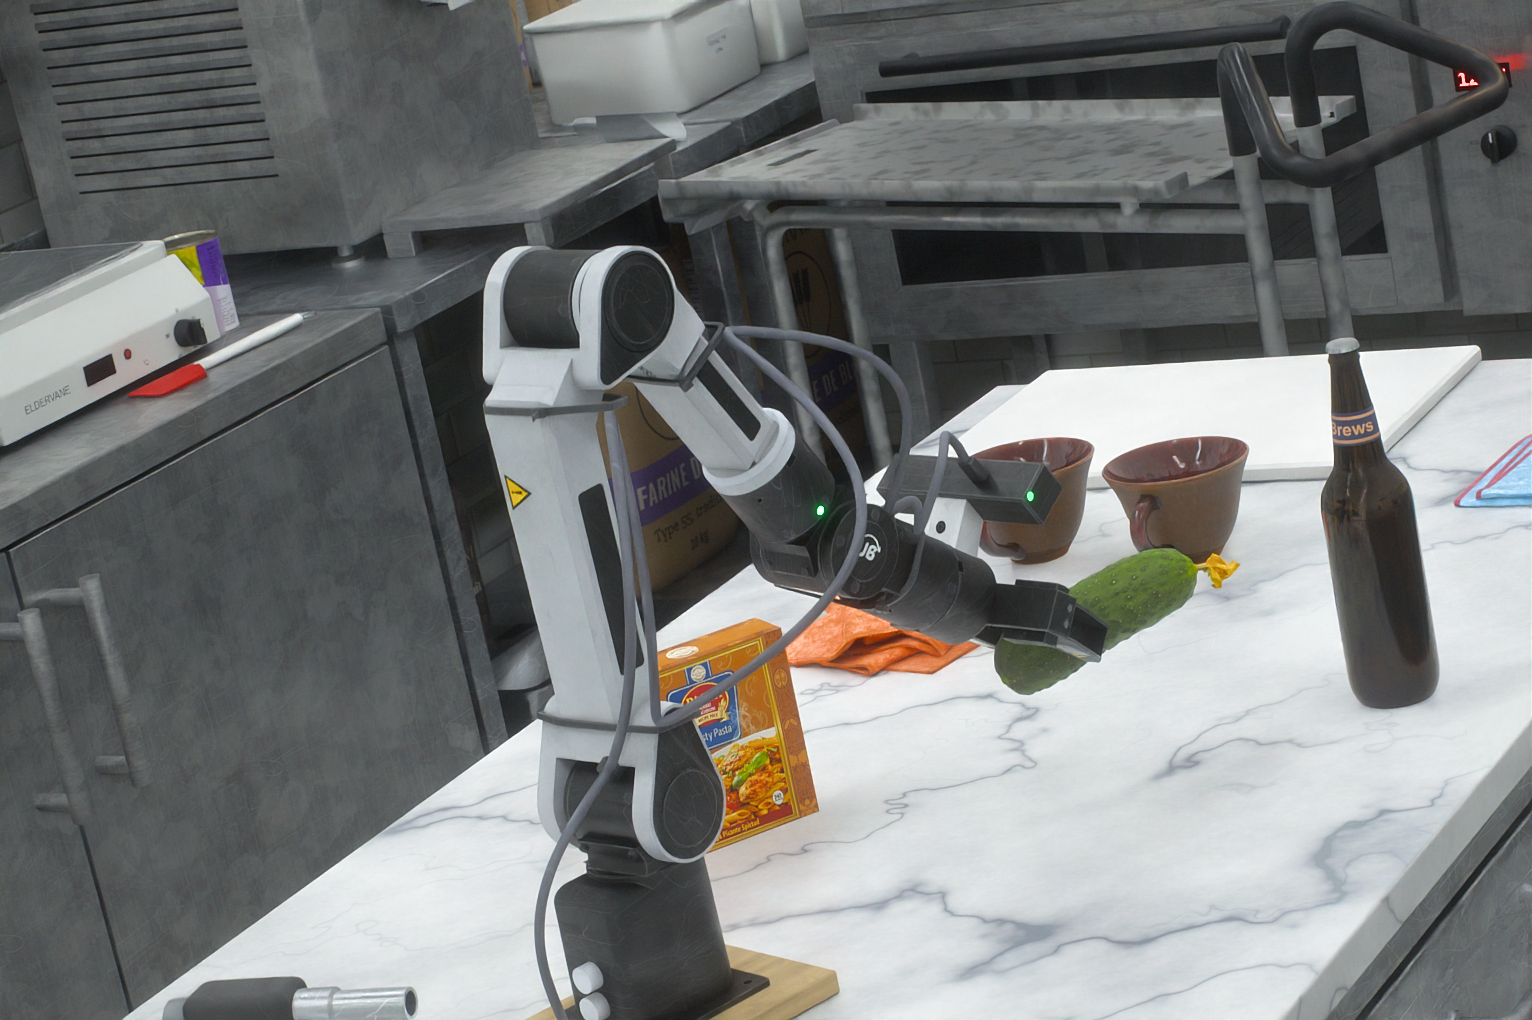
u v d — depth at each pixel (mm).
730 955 2330
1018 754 2605
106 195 4767
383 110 4671
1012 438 3282
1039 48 4845
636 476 5495
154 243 4357
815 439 4700
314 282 4622
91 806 3888
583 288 2152
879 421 4778
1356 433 2507
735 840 2547
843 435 5964
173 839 4090
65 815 3944
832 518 2329
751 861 2512
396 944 2491
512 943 2455
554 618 2203
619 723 2153
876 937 2353
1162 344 5889
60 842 3937
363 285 4552
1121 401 3326
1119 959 2254
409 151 4715
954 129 4621
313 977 2464
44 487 3927
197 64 4634
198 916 4123
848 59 5038
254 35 4583
